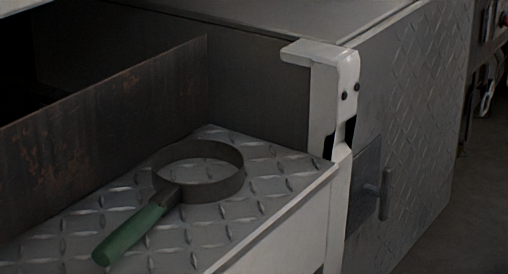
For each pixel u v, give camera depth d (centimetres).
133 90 93.5
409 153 134.7
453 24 138.3
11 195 80.4
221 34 113.0
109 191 91.6
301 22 110.5
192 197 88.3
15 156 79.5
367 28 110.1
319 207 100.2
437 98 140.6
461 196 259.2
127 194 91.1
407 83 124.6
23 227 83.0
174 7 116.7
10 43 141.5
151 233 83.7
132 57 125.3
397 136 127.2
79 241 82.0
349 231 118.8
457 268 222.1
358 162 114.7
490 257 226.9
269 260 91.9
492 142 296.1
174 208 88.4
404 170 134.3
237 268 85.5
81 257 79.1
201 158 99.4
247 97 114.6
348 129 104.1
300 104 109.6
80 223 85.2
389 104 120.4
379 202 127.9
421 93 132.2
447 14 134.0
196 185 87.6
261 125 115.1
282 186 93.2
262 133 115.6
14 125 78.4
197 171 96.3
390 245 138.8
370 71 110.7
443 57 137.6
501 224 243.3
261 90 112.7
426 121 138.4
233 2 119.2
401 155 131.3
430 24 127.7
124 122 93.5
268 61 110.0
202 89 105.8
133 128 95.3
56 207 86.9
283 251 94.5
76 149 87.4
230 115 117.8
